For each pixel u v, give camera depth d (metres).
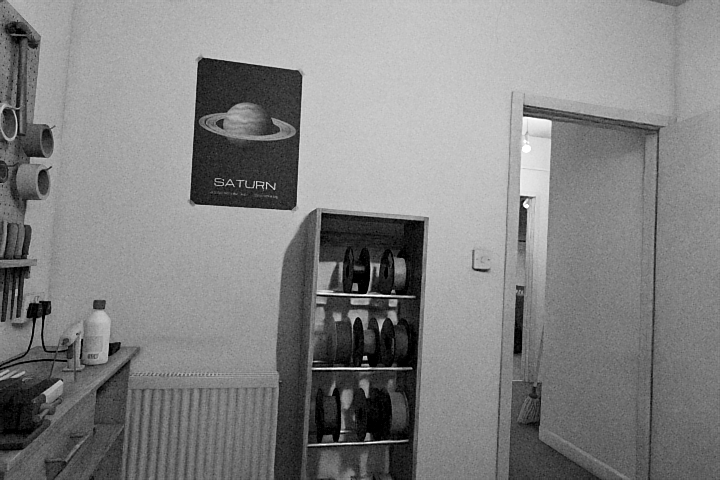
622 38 2.354
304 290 1.882
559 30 2.264
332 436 1.815
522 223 9.474
